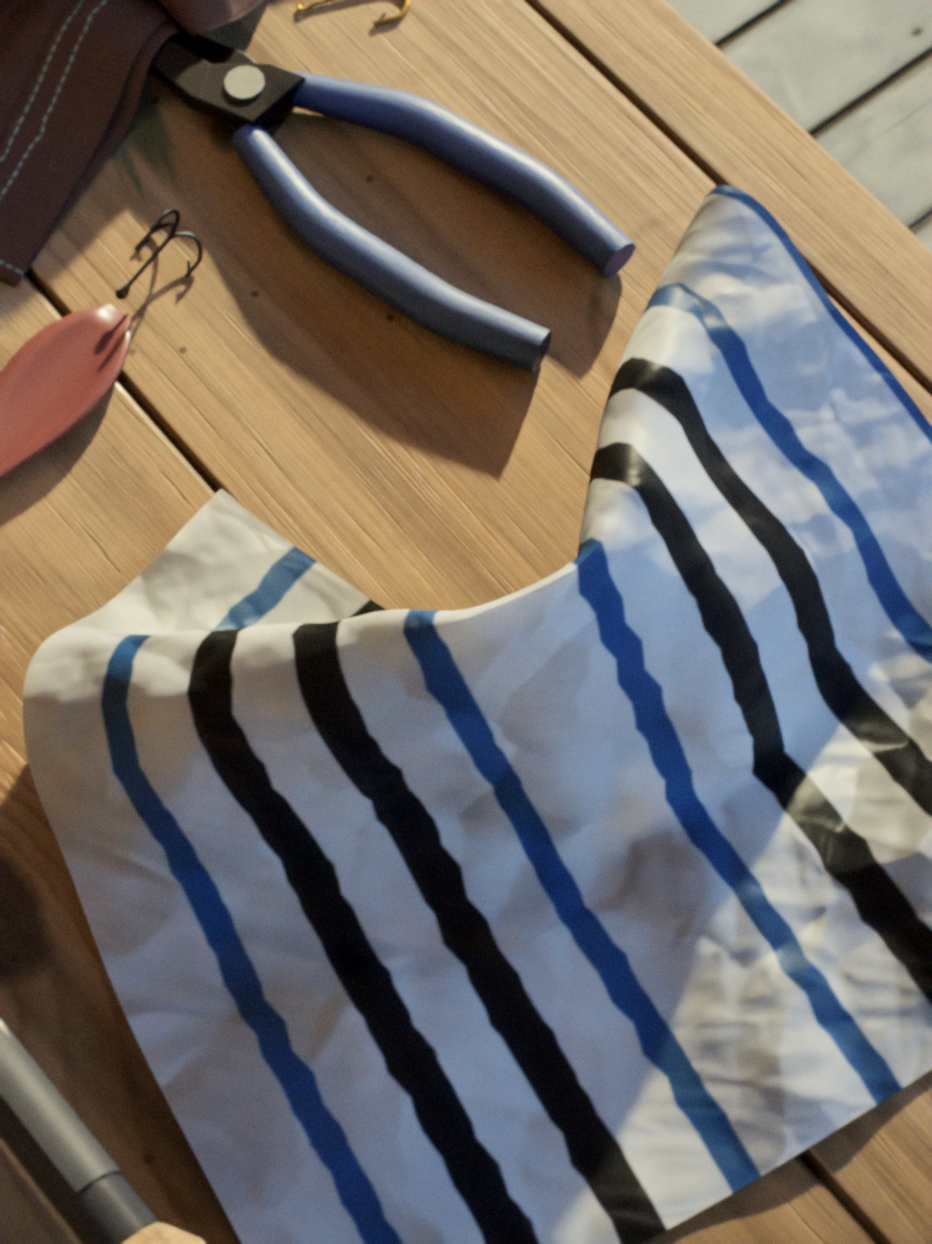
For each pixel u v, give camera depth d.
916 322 0.629
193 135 0.653
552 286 0.634
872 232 0.640
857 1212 0.543
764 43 1.634
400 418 0.619
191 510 0.610
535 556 0.605
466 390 0.622
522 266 0.636
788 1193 0.544
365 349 0.627
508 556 0.605
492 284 0.634
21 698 0.591
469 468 0.614
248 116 0.640
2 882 0.574
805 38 1.636
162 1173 0.547
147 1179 0.546
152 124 0.654
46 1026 0.560
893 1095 0.552
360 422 0.619
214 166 0.649
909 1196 0.543
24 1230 0.542
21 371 0.623
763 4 1.647
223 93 0.643
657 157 0.649
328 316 0.631
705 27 1.640
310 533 0.607
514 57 0.662
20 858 0.576
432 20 0.667
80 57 0.650
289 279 0.635
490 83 0.658
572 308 0.631
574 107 0.655
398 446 0.616
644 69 0.660
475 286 0.634
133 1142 0.550
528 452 0.615
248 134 0.640
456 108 0.655
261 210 0.643
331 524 0.608
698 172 0.647
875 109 1.614
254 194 0.645
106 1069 0.556
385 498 0.611
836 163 0.648
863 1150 0.548
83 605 0.601
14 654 0.596
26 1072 0.374
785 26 1.640
